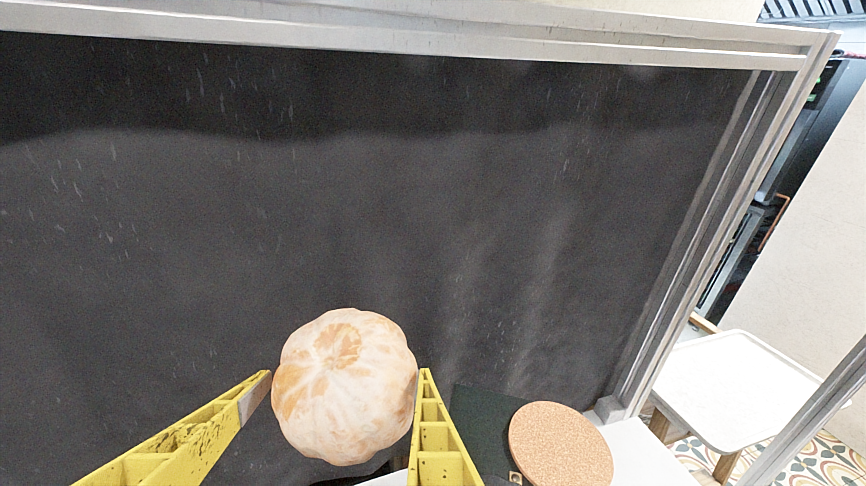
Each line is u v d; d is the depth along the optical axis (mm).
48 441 378
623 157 461
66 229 296
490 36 280
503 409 395
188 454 111
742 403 840
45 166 272
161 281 332
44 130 261
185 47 263
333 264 395
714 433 769
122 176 284
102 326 345
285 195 344
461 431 370
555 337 606
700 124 459
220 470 472
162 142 284
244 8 231
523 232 455
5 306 312
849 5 1921
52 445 382
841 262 1544
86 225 297
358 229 378
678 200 516
